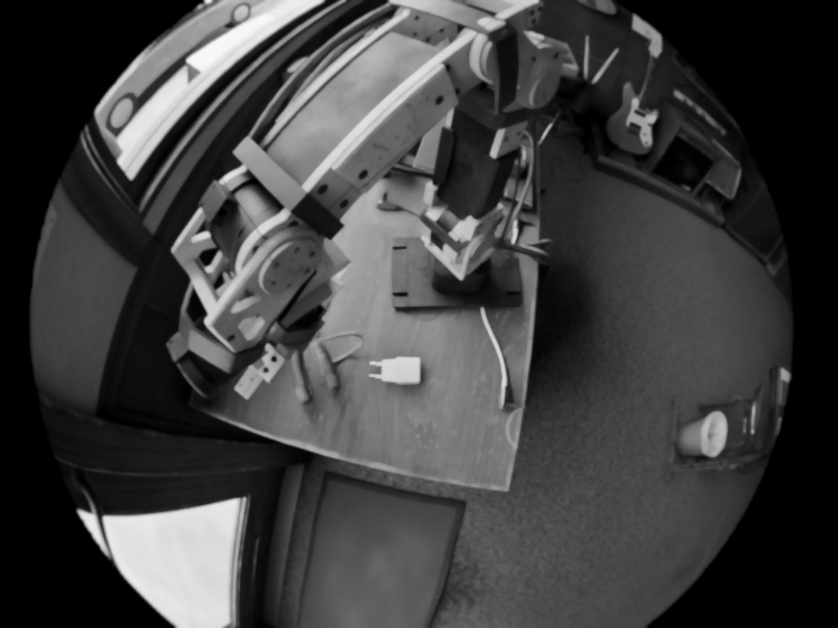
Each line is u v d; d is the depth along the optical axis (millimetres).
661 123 1326
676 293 1458
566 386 1308
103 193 230
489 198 329
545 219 1581
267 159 169
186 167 380
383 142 166
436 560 1078
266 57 442
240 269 171
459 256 420
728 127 1047
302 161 170
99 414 280
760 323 1403
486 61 150
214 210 165
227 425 649
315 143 168
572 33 1197
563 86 1289
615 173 1685
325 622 958
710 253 1565
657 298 1445
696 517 1039
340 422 496
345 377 519
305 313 253
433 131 615
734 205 1420
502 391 499
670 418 1242
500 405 492
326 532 1112
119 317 318
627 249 1537
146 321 377
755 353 1331
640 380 1308
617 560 1028
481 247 419
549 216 1588
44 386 160
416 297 546
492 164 282
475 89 216
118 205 265
